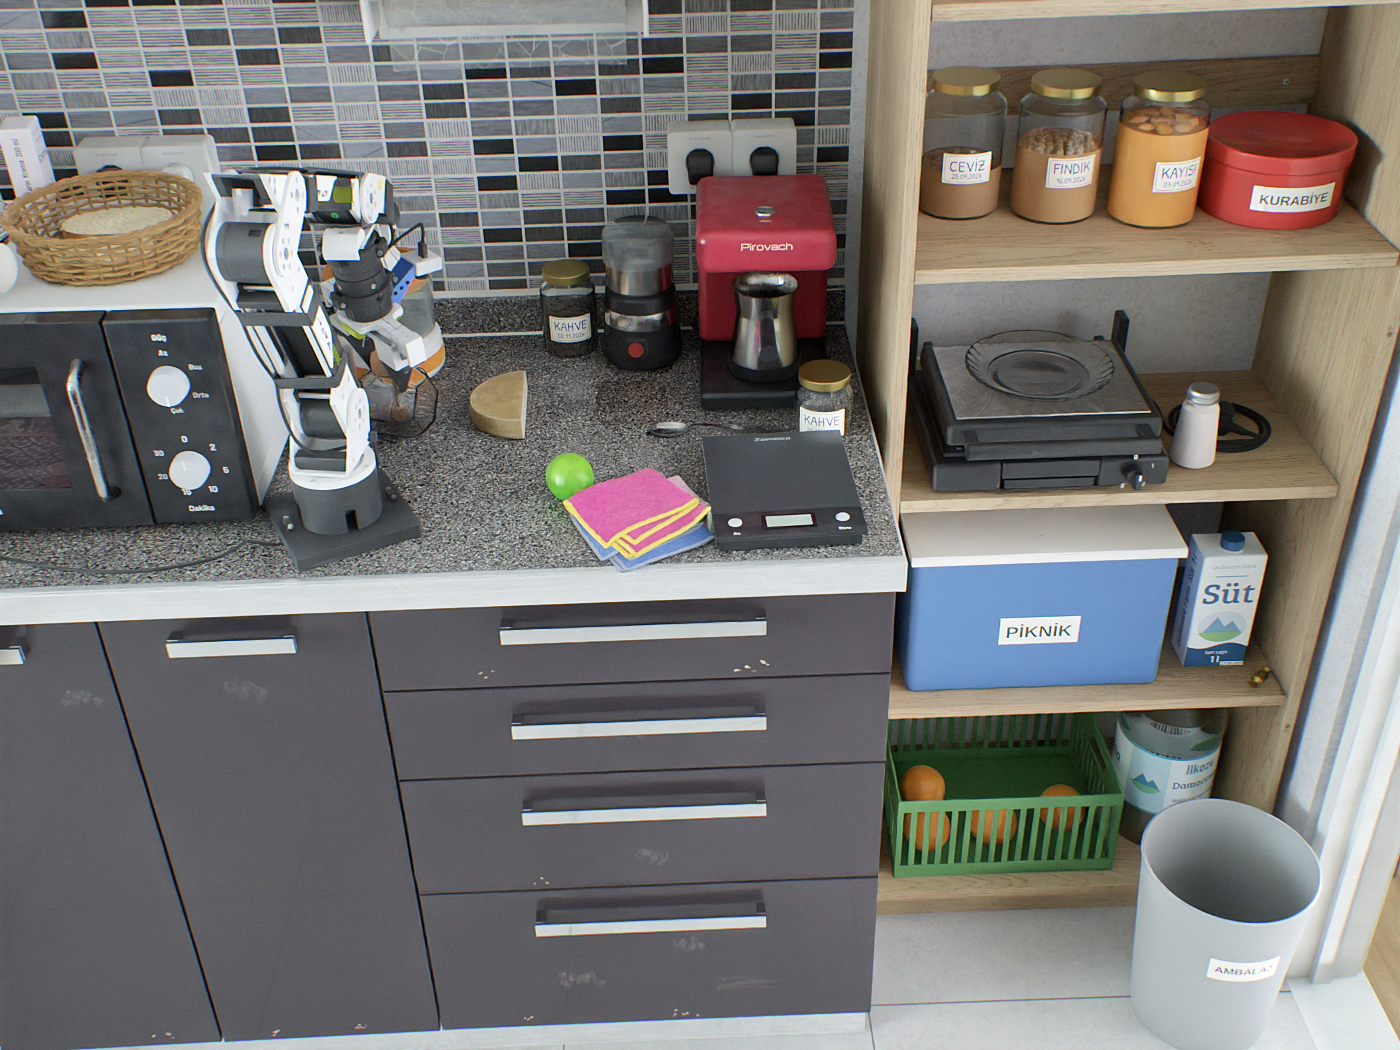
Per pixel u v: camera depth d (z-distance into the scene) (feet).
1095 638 6.863
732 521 5.444
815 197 6.109
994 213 6.146
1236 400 6.928
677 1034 7.180
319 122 6.425
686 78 6.369
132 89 6.326
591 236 6.749
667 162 6.570
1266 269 5.749
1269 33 6.351
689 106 6.436
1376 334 5.948
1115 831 7.535
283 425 6.027
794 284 6.221
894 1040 7.166
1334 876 7.036
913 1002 7.345
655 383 6.507
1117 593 6.724
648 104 6.425
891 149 5.758
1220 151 5.912
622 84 6.374
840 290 6.864
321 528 5.475
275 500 5.688
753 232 5.854
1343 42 6.163
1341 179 5.896
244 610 5.364
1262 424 6.742
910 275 5.690
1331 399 6.368
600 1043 7.187
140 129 6.420
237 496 5.519
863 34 6.292
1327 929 7.184
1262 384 7.048
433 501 5.755
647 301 6.410
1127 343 7.139
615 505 5.569
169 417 5.327
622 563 5.359
